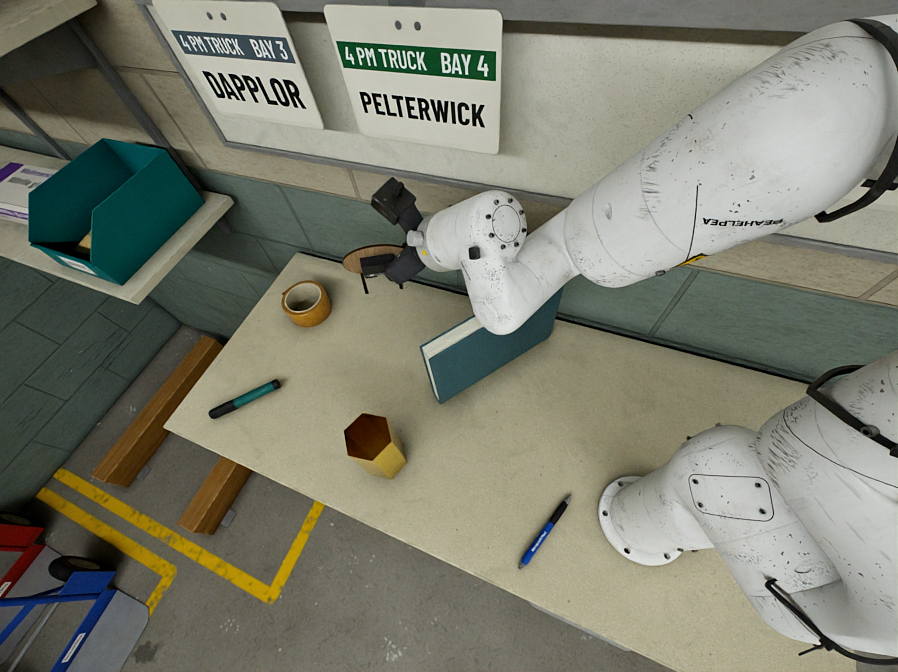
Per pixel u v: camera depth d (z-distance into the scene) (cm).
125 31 62.3
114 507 170.1
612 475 62.6
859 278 49.6
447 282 85.8
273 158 73.9
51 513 171.8
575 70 40.9
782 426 27.5
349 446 58.0
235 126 67.8
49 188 76.1
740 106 18.3
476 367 67.7
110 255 72.9
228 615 144.3
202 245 120.3
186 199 83.4
